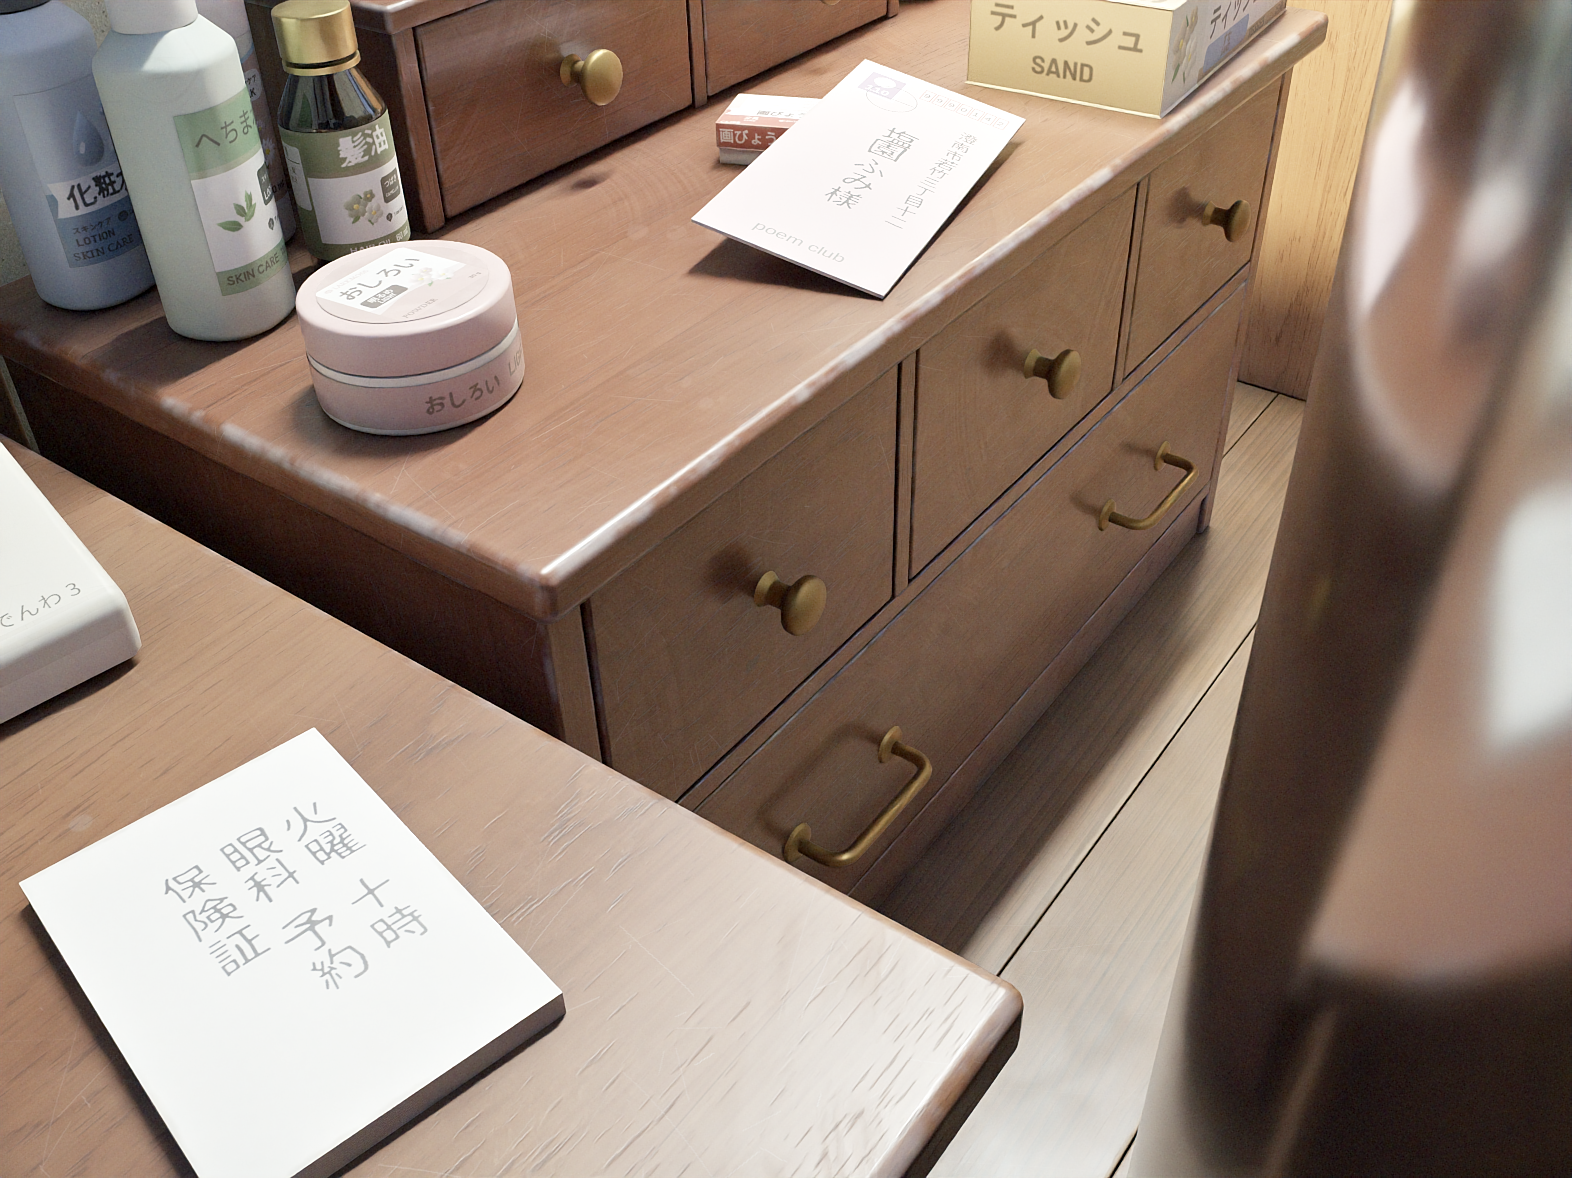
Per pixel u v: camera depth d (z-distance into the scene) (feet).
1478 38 0.727
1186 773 3.337
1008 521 2.833
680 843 1.448
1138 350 3.104
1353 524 0.918
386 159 2.130
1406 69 0.833
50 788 1.524
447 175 2.337
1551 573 0.723
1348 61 3.999
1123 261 2.852
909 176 2.388
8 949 1.355
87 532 1.897
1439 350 0.791
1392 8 0.909
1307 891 1.029
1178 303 3.212
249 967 1.299
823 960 1.332
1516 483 0.736
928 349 2.299
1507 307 0.723
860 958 1.332
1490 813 0.807
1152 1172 1.508
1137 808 3.255
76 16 1.997
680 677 2.032
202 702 1.628
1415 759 0.866
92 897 1.366
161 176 1.915
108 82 1.849
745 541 2.046
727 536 2.002
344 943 1.319
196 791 1.475
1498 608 0.767
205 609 1.762
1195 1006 1.331
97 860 1.403
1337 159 4.161
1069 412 2.898
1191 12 2.678
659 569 1.893
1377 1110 0.981
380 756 1.554
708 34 2.739
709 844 1.447
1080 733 3.449
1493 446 0.750
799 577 2.214
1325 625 0.972
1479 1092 0.875
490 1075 1.242
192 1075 1.210
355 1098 1.191
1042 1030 2.800
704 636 2.046
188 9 1.854
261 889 1.371
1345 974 0.988
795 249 2.178
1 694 1.571
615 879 1.413
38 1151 1.187
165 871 1.390
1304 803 1.023
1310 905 1.027
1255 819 1.136
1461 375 0.770
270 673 1.665
